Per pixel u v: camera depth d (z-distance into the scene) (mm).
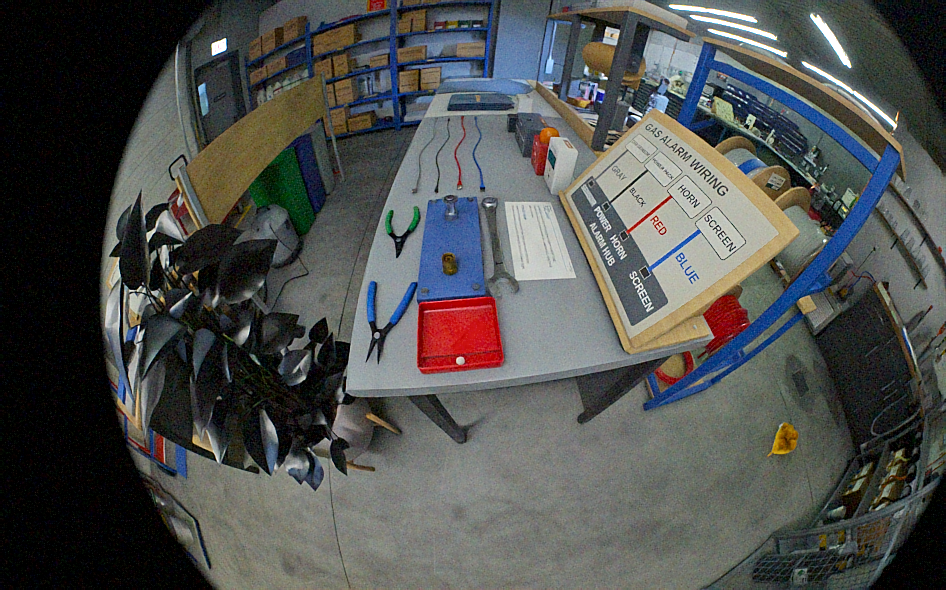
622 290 488
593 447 1147
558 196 723
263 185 1207
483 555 774
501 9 1980
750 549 738
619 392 815
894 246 961
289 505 642
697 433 1219
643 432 1211
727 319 929
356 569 568
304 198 1591
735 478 1045
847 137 268
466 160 798
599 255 551
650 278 450
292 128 1152
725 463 1106
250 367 368
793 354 1633
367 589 511
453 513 877
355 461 914
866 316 1148
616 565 780
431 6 1904
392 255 519
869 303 1116
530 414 1215
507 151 870
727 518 897
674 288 412
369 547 670
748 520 867
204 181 470
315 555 526
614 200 559
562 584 713
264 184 1207
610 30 6508
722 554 756
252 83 1397
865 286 1400
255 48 989
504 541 830
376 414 1078
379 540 710
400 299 459
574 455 1116
